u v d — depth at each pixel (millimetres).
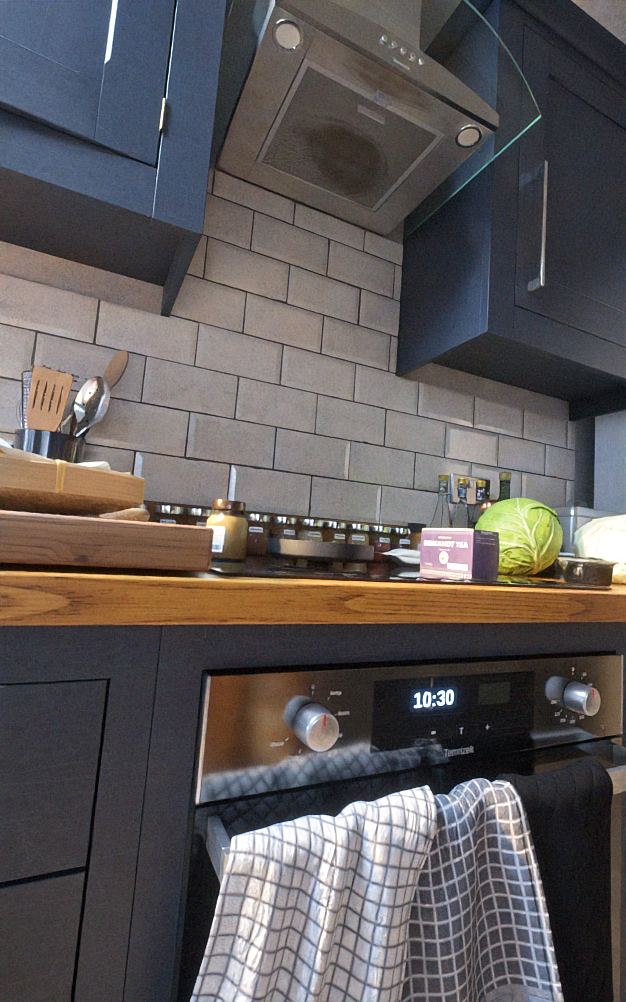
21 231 892
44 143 667
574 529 1341
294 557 724
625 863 682
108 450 981
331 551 712
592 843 521
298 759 467
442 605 537
